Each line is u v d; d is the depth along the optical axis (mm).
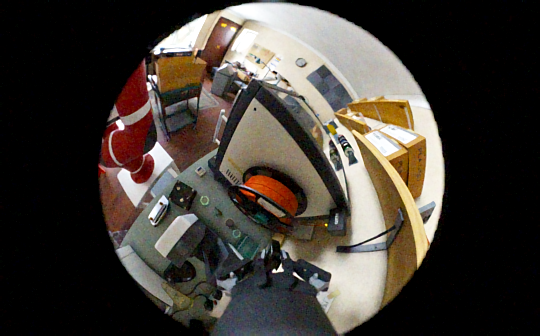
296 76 1472
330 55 638
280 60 1270
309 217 256
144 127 91
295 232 183
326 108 1707
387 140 131
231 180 350
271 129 146
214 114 1480
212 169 387
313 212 233
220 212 372
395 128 111
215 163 339
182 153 959
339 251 205
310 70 1230
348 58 397
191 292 113
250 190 148
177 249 97
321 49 629
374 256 105
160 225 181
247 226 431
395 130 109
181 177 307
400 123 170
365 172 345
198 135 1181
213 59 1262
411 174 70
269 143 166
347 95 1215
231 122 171
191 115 1003
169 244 95
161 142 742
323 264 210
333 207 186
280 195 177
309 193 196
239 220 419
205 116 1337
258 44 979
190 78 420
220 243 257
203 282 178
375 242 133
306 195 205
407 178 85
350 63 464
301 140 134
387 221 119
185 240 127
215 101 1573
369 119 573
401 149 83
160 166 327
